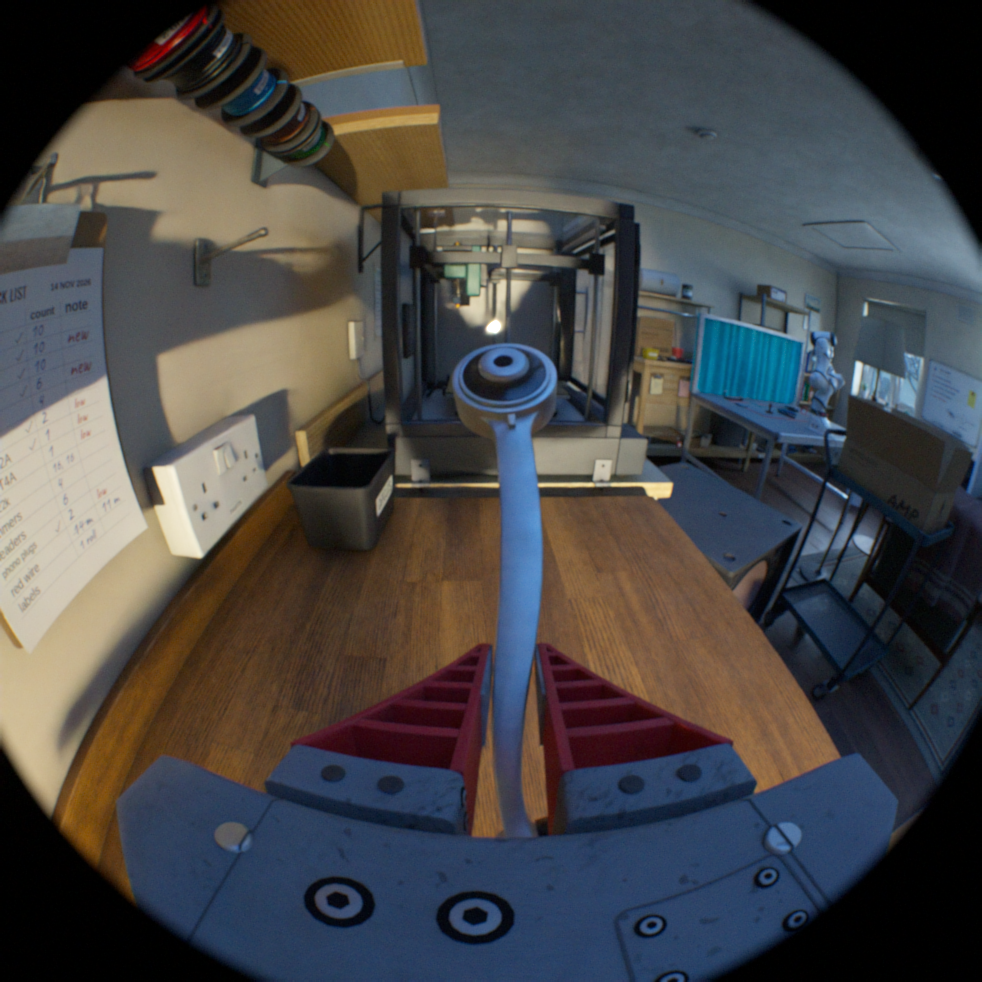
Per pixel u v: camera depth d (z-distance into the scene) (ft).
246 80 0.418
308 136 0.835
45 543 0.363
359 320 2.872
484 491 1.983
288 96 0.637
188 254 0.809
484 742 0.294
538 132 5.422
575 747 0.214
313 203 1.647
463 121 5.038
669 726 0.209
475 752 0.240
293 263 1.581
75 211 0.265
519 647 0.387
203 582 0.966
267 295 1.389
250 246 1.163
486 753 0.698
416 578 1.269
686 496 4.616
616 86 3.304
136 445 0.731
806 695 3.147
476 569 1.324
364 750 0.225
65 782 0.207
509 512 0.478
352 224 2.373
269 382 1.516
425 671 0.913
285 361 1.657
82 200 0.308
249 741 0.640
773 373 8.529
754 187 5.505
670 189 7.391
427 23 2.033
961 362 3.844
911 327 5.939
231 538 1.165
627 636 1.017
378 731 0.224
